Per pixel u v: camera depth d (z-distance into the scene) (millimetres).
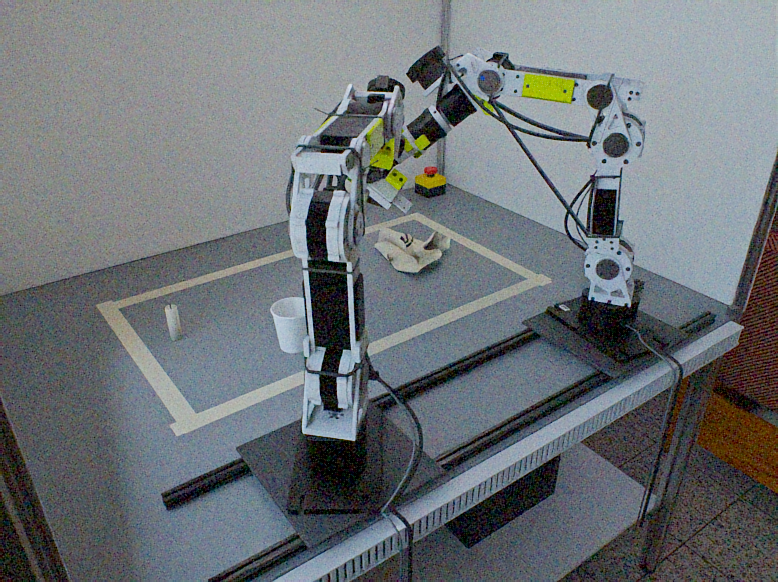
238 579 806
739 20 1222
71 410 1112
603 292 1232
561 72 1113
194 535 884
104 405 1123
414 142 1152
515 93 1109
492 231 1749
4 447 554
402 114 1030
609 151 1085
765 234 1292
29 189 1402
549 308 1329
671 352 1256
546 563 1544
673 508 1670
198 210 1650
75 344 1286
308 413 909
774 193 1243
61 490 955
